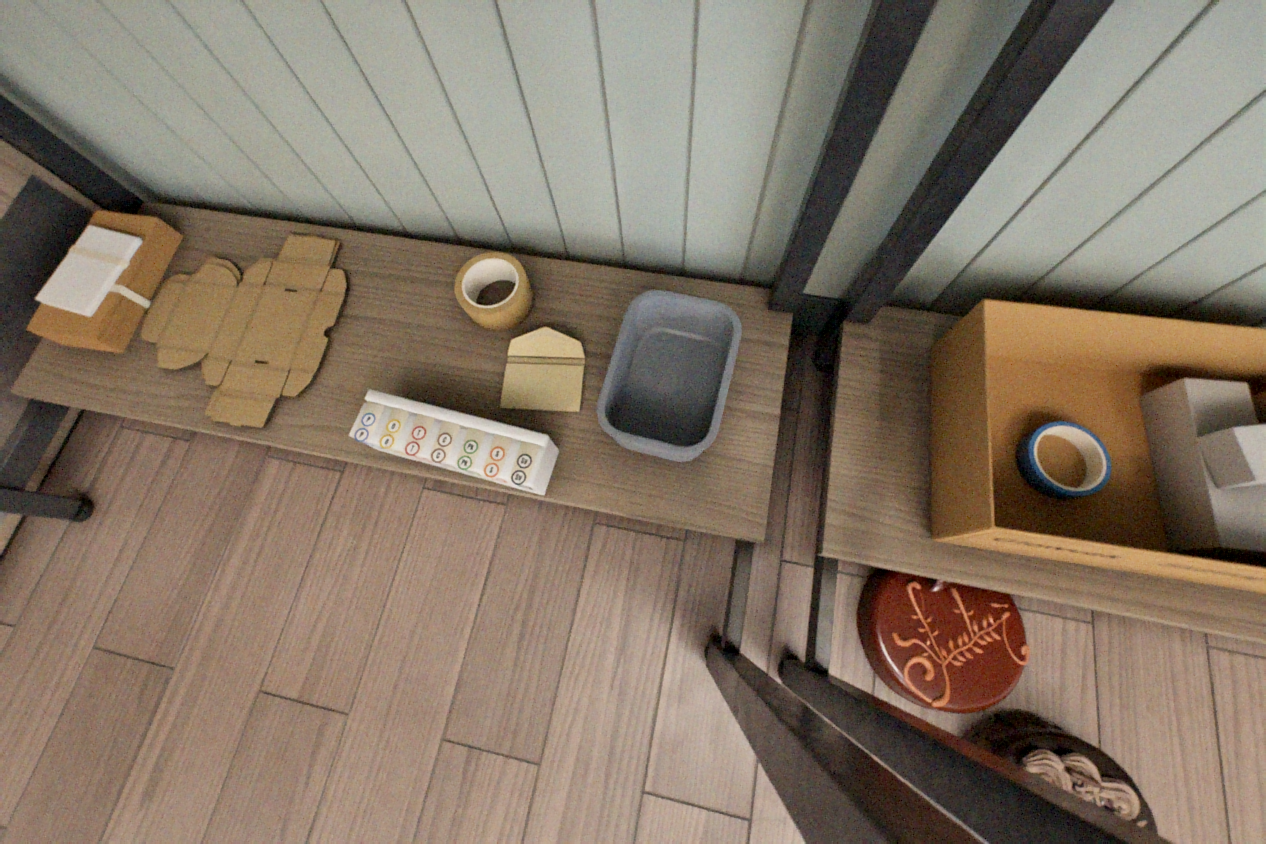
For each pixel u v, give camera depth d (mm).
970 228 600
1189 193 504
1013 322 608
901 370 688
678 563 783
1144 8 375
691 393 691
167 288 791
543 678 745
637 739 714
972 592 705
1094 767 599
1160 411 621
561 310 747
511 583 789
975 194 555
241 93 632
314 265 788
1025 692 703
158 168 819
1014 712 696
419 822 701
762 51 459
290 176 769
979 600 701
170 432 903
